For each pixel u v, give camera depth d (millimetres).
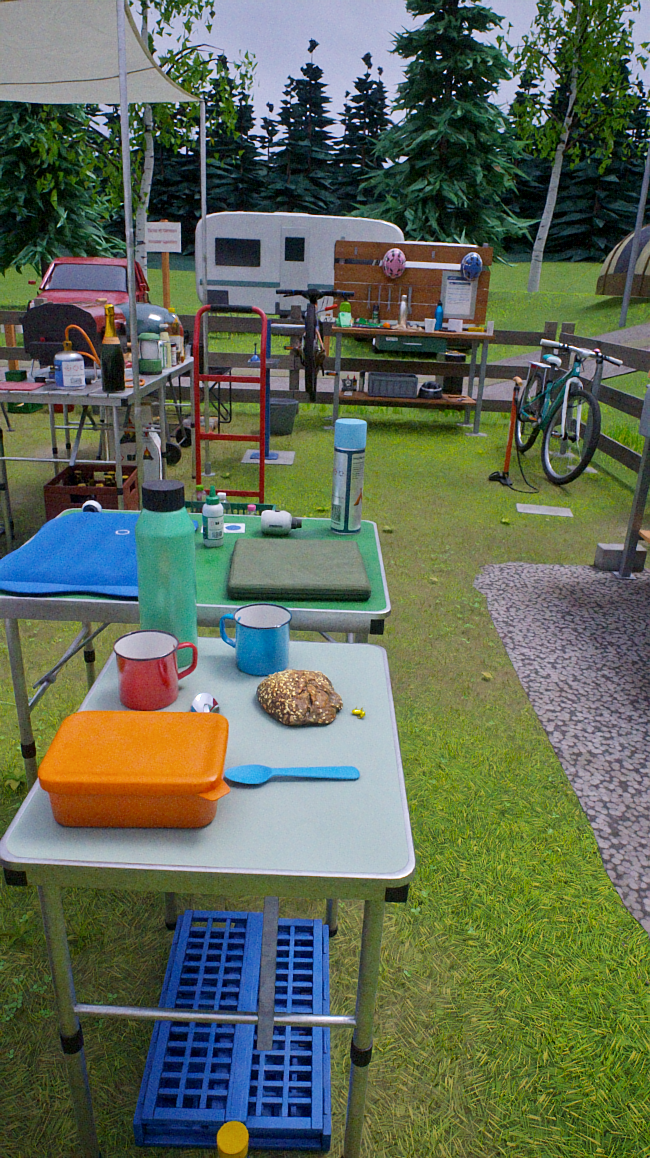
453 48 19215
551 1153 991
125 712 831
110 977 1227
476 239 21027
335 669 1082
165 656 936
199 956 1206
